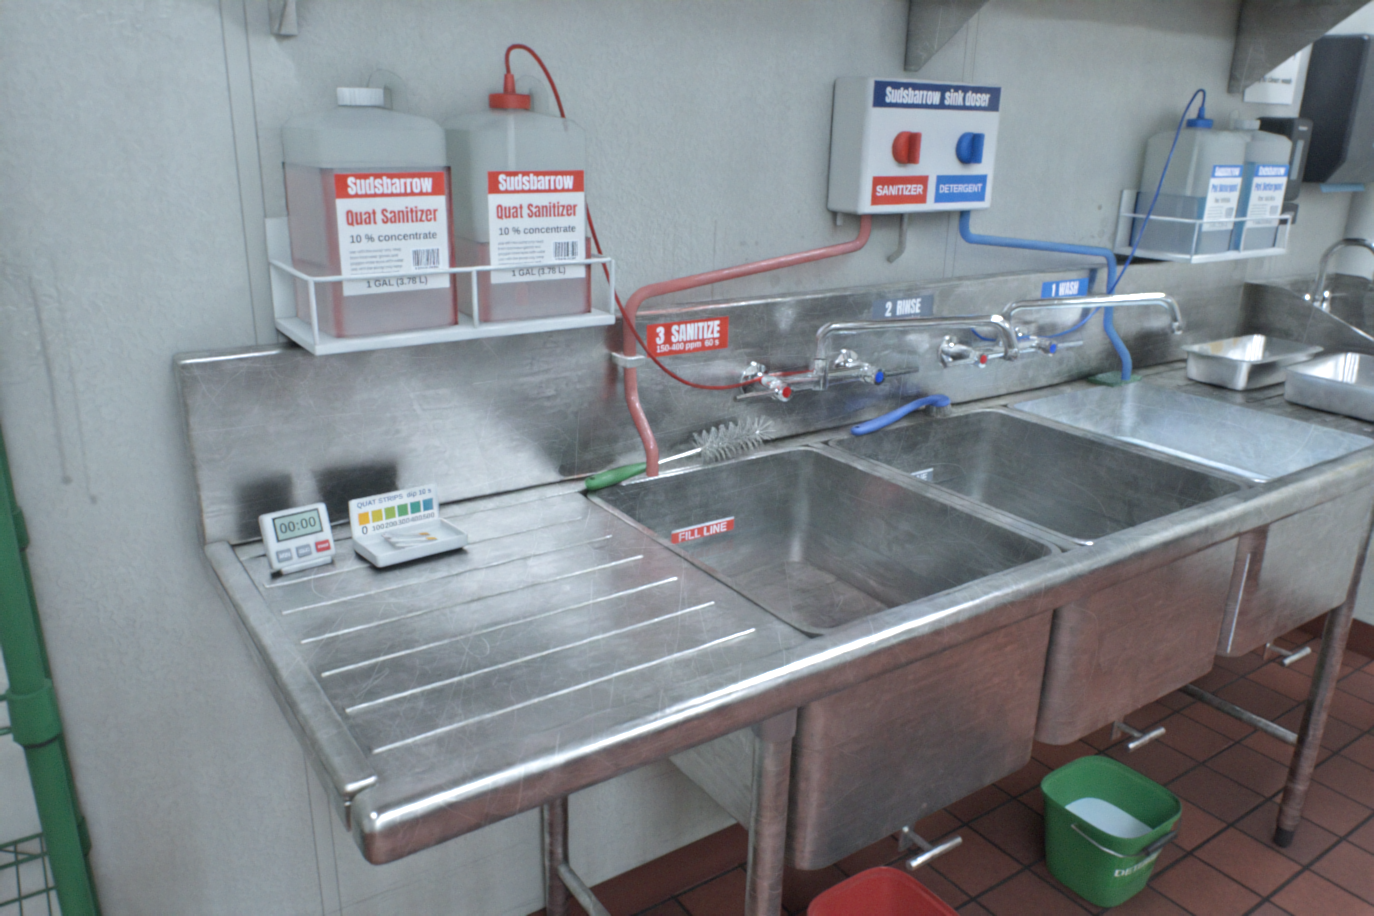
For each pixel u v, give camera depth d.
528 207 1.224
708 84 1.512
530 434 1.454
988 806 2.231
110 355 1.165
